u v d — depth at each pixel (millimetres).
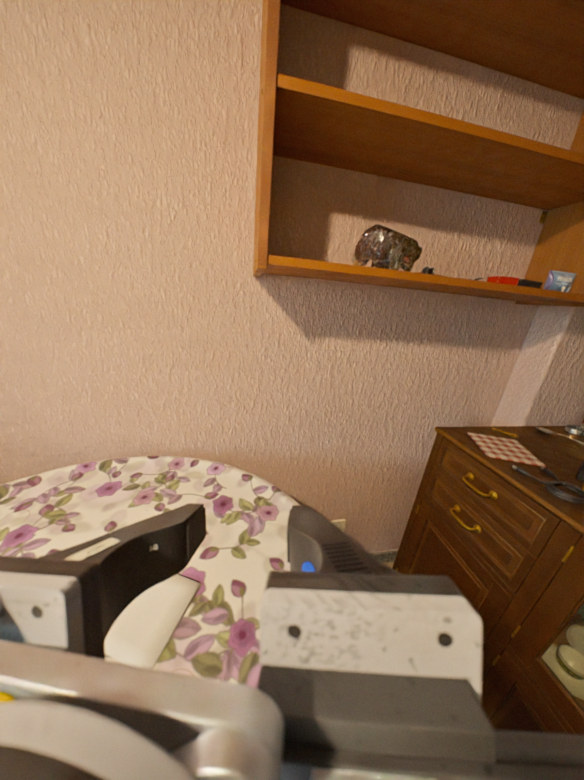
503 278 704
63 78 578
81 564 64
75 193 656
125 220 694
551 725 592
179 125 641
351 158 674
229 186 704
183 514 116
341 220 780
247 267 785
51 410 841
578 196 751
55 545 582
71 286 727
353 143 610
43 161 623
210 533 649
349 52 643
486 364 1059
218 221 730
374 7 580
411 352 981
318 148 643
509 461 772
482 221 848
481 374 1073
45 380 805
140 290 760
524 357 1047
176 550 107
